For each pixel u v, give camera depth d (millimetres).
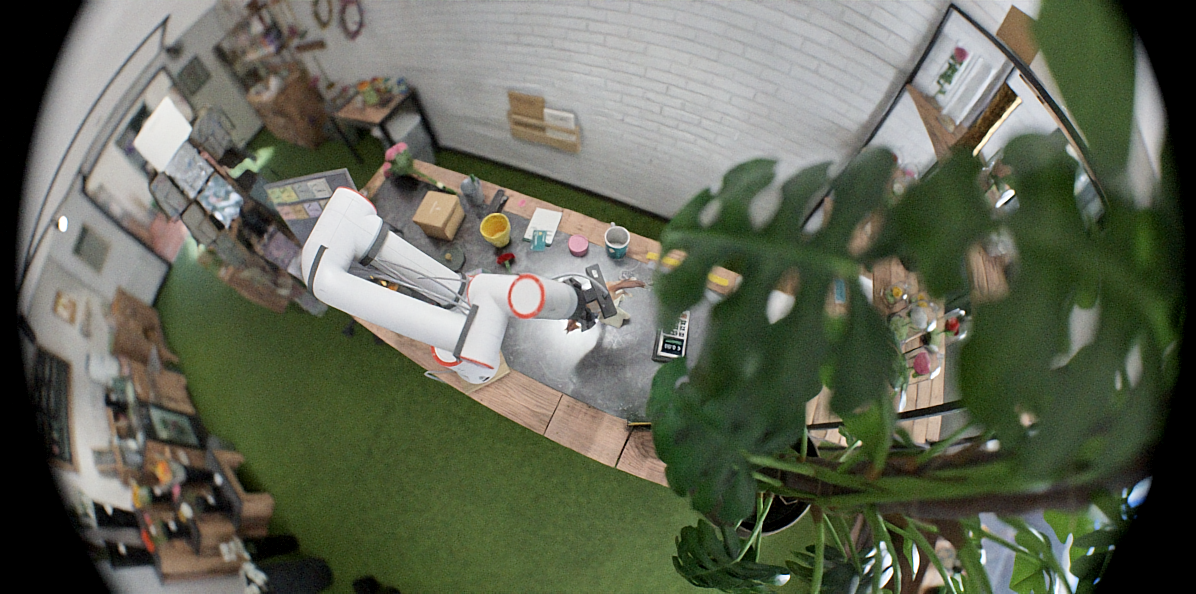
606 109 1674
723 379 249
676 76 1333
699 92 1353
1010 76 420
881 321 163
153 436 662
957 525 148
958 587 157
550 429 918
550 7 1217
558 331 1049
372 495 1465
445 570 1305
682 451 387
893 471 264
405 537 1377
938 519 176
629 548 1432
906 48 692
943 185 116
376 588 1130
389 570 1251
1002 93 354
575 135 1863
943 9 473
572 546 1435
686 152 1711
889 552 251
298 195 786
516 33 1405
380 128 1906
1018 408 60
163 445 730
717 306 275
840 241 207
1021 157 71
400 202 1280
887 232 181
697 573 464
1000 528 928
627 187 2177
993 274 425
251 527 1012
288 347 1841
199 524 582
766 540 1400
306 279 503
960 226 104
